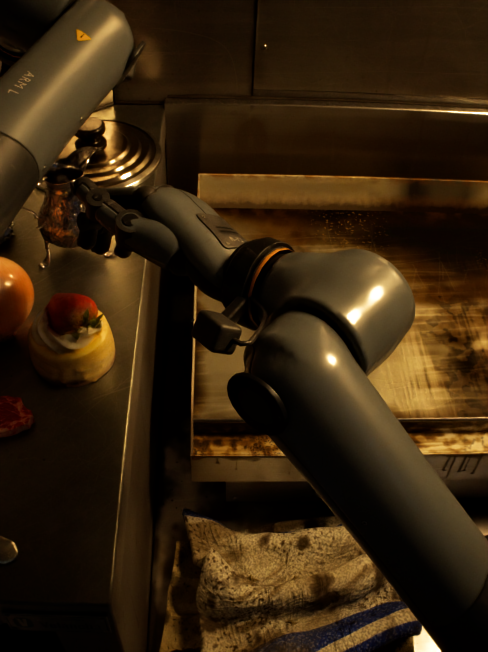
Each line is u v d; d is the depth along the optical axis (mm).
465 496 892
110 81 489
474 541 409
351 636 731
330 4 899
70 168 719
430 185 1047
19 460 574
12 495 551
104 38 476
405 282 445
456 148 1040
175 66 964
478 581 401
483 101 1004
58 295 629
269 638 740
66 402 619
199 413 799
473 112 997
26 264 747
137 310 703
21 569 506
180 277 1208
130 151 880
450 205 1074
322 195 1059
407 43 937
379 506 397
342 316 412
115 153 869
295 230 1039
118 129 918
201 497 909
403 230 1048
